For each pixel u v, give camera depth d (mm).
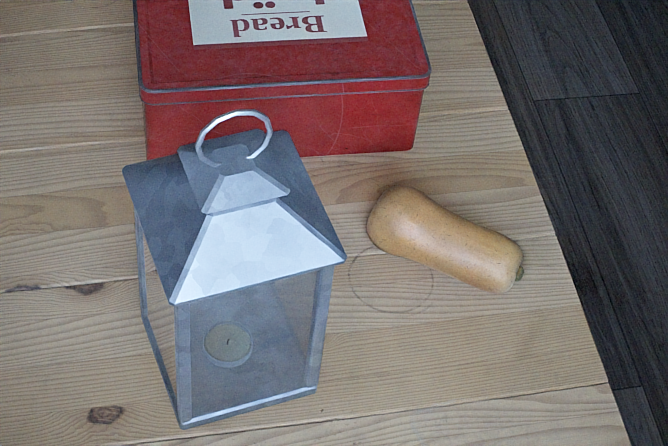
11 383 959
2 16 1210
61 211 1067
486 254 1021
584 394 999
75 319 1001
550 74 2295
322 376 989
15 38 1193
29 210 1065
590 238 2062
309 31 1088
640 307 1983
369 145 1126
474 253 1022
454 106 1184
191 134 1078
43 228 1054
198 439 945
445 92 1195
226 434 950
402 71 1065
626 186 2141
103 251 1045
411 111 1099
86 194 1081
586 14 2410
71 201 1075
